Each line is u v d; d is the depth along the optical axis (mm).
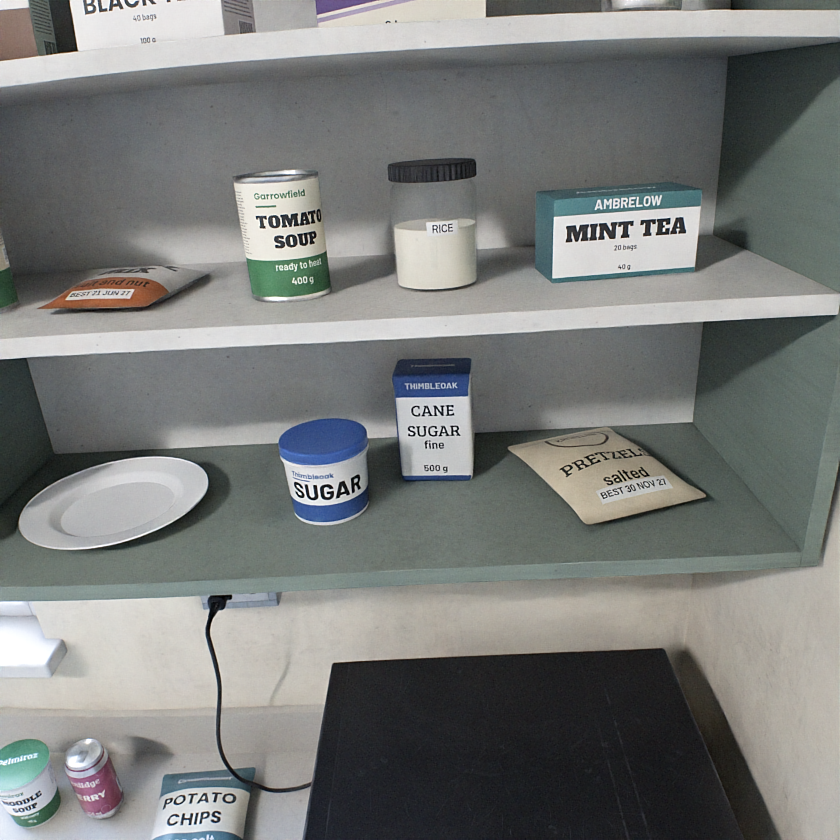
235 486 824
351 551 688
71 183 796
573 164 793
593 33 488
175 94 760
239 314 604
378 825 737
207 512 773
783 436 677
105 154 784
